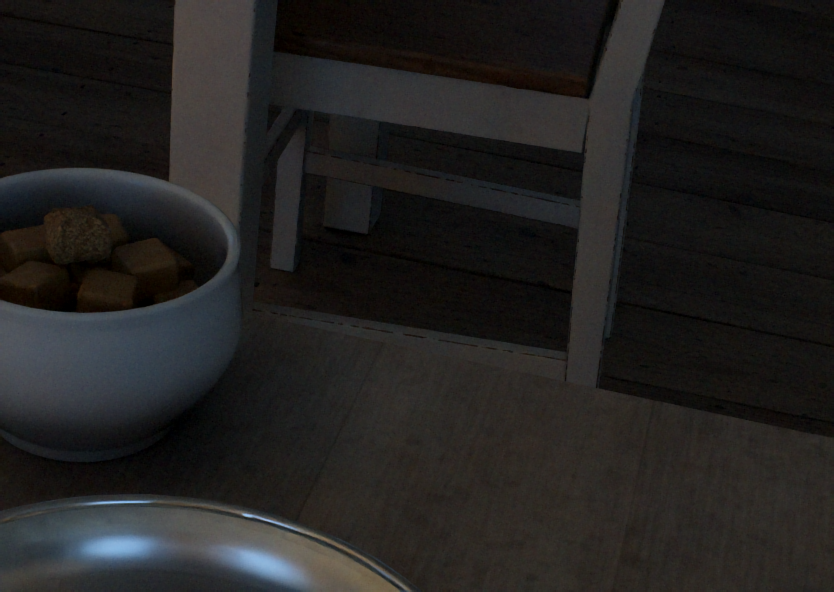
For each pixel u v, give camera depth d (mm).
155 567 389
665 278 2217
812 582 474
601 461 514
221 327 473
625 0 1516
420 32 1601
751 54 2945
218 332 472
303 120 2019
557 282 2176
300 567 384
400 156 2436
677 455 521
